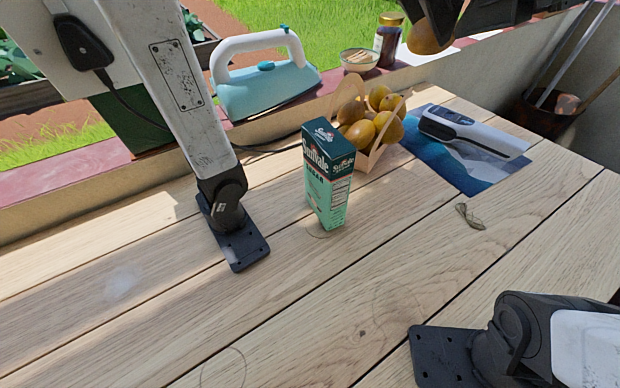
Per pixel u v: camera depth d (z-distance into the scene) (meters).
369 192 0.477
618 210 0.433
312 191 0.396
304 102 0.573
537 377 0.221
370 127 0.428
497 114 1.361
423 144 0.564
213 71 0.465
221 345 0.316
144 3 0.174
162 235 0.426
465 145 0.557
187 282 0.371
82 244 0.419
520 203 0.449
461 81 0.903
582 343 0.167
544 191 0.466
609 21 1.028
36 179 0.430
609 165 1.216
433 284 0.359
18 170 0.447
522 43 0.964
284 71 0.528
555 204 0.445
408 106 0.674
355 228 0.424
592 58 1.112
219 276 0.376
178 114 0.244
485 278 0.362
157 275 0.380
